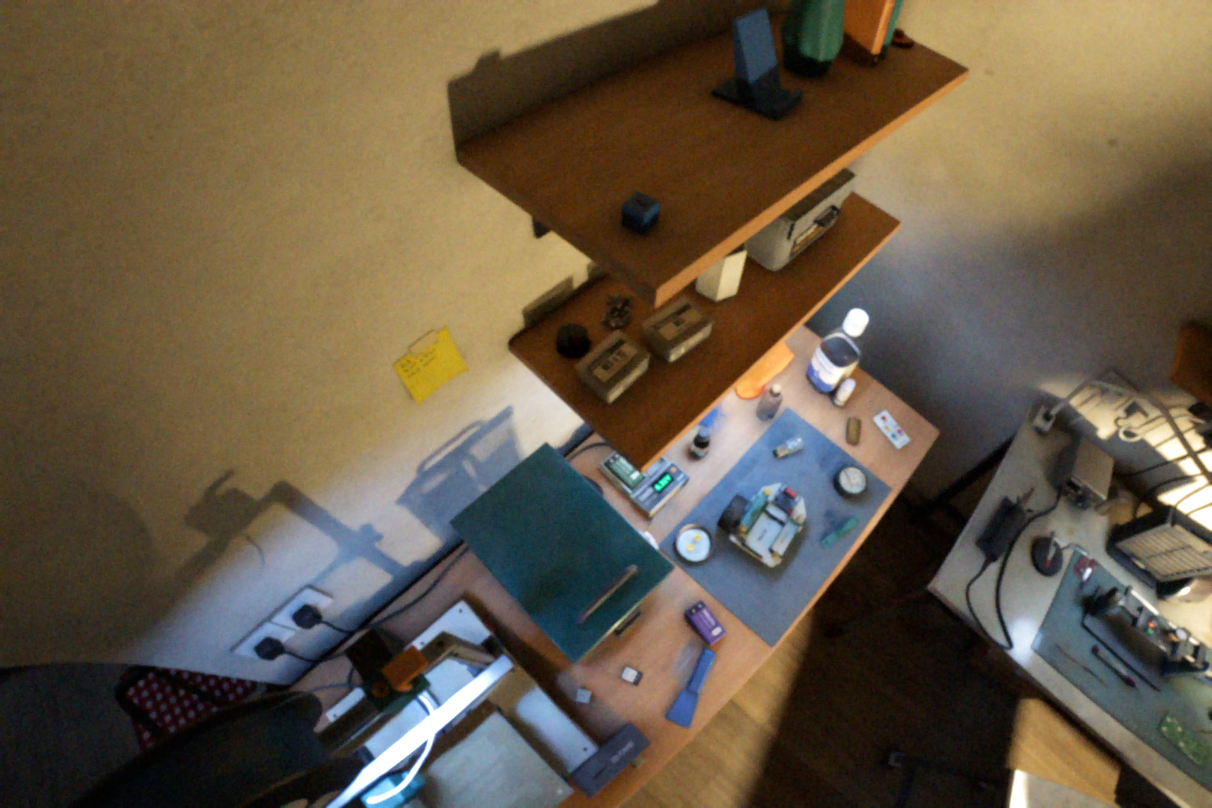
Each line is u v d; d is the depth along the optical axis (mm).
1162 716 775
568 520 719
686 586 920
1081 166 776
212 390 410
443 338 610
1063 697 806
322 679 816
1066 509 1012
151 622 490
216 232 332
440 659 480
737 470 1028
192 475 440
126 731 1326
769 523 938
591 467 1033
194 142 278
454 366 650
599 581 678
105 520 379
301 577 683
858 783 1335
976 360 1261
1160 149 666
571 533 710
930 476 1660
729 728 1447
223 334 389
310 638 802
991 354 1211
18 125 214
